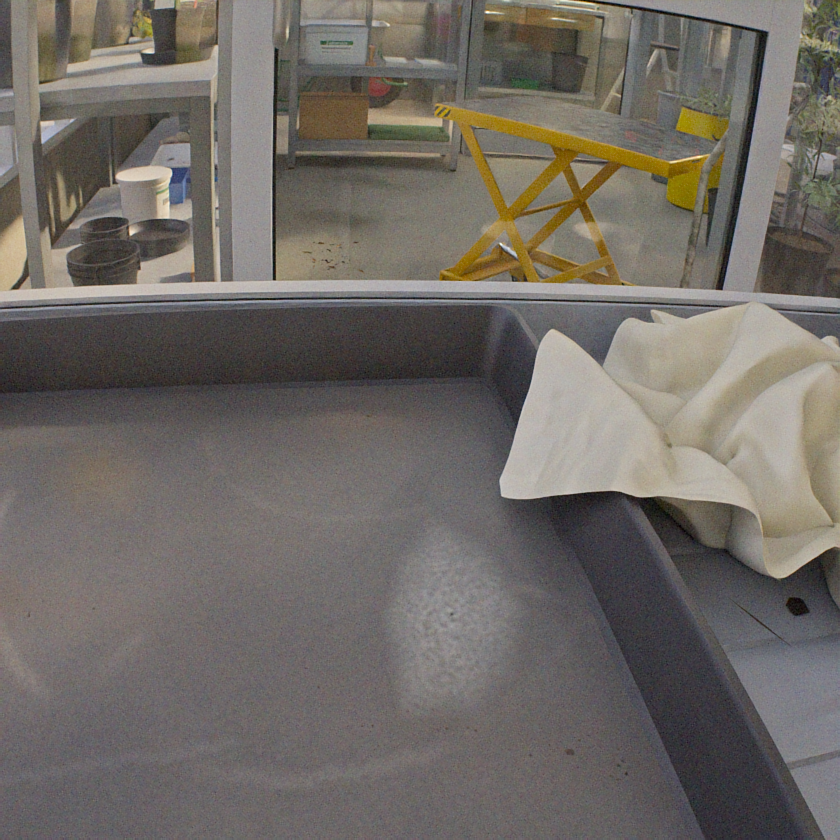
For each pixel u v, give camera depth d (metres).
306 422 0.448
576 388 0.388
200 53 1.535
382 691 0.292
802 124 2.807
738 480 0.326
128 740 0.259
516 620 0.329
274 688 0.288
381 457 0.424
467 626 0.324
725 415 0.409
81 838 0.221
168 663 0.293
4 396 0.447
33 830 0.220
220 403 0.458
